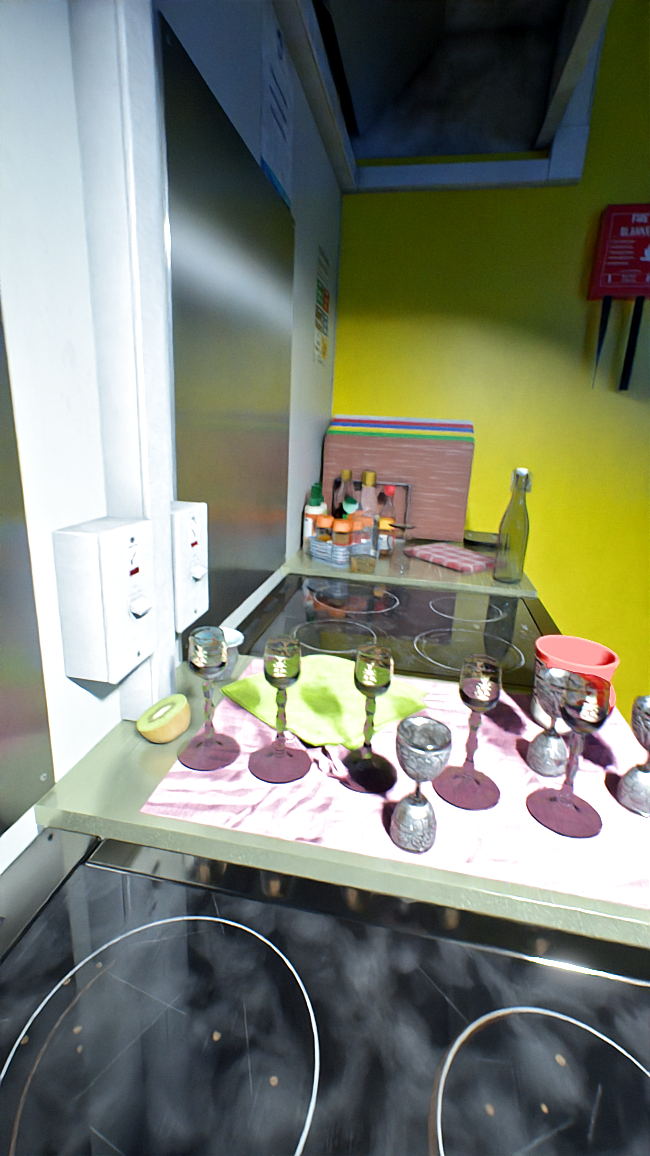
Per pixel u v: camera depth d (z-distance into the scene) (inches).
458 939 15.48
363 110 57.83
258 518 42.37
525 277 62.39
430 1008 13.65
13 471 16.62
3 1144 10.90
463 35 57.61
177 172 24.84
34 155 16.69
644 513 66.59
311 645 35.12
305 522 56.42
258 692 27.30
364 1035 12.99
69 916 15.65
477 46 57.62
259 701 26.47
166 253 24.80
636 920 15.93
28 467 17.58
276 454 45.73
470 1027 13.27
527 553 70.58
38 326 17.45
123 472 21.53
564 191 59.56
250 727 24.72
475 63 58.02
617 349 62.52
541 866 17.64
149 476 21.49
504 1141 11.26
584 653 26.46
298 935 15.38
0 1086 11.78
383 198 63.05
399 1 48.37
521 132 58.78
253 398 38.40
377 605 43.41
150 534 21.62
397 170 60.37
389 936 15.48
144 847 18.19
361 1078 12.15
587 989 14.32
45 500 18.52
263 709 25.82
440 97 59.36
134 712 24.59
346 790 20.79
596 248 59.81
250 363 37.07
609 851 18.42
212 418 31.47
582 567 69.71
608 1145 11.31
